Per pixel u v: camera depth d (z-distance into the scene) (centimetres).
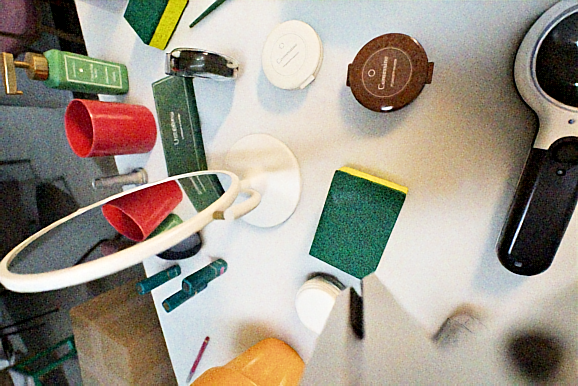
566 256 21.7
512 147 22.3
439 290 26.9
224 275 41.4
